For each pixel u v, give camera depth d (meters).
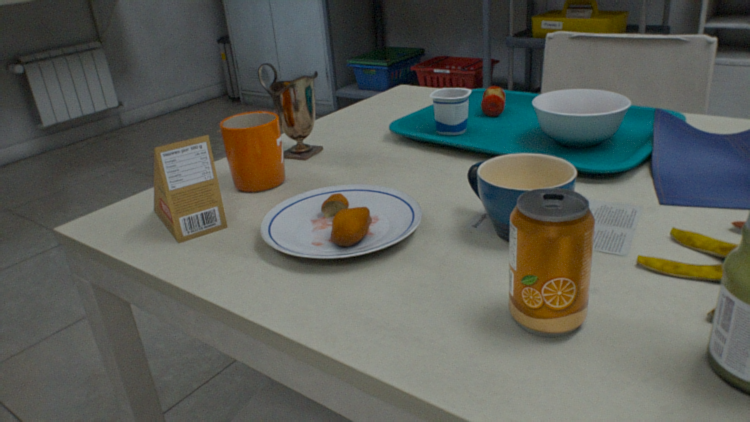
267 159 0.818
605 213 0.695
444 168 0.863
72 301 2.011
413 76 3.635
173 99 4.211
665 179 0.755
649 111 0.967
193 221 0.713
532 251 0.465
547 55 1.424
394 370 0.478
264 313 0.565
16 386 1.633
